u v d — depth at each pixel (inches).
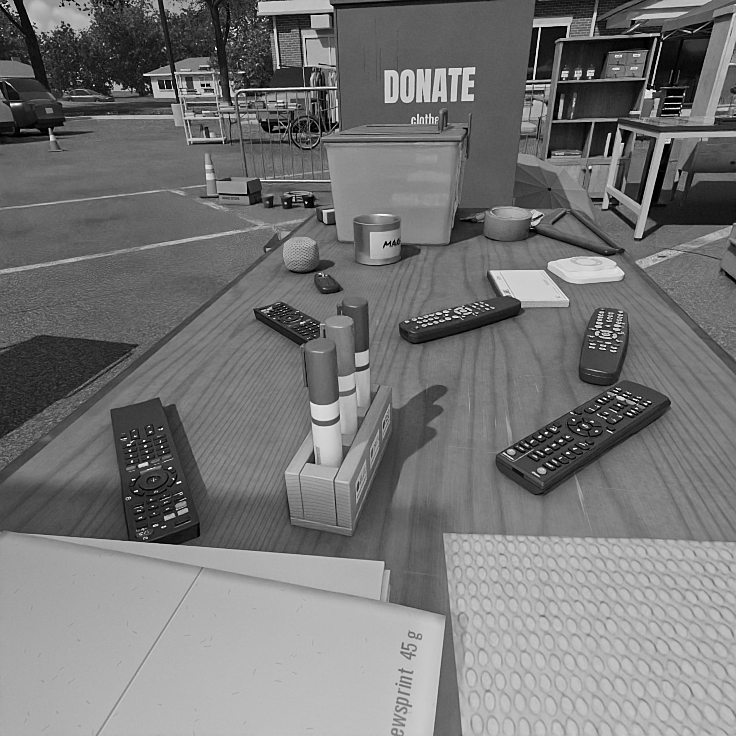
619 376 23.34
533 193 123.22
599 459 18.19
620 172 189.87
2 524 16.11
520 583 13.72
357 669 10.44
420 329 26.53
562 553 14.57
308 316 28.86
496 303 29.40
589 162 189.70
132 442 18.74
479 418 20.62
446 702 11.12
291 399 22.24
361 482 15.64
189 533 15.15
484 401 21.73
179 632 11.26
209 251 151.73
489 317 28.36
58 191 255.71
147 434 19.09
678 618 12.75
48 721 9.76
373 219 40.97
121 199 232.44
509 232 43.90
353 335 15.13
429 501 16.52
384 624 11.30
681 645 12.14
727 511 15.87
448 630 12.58
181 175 299.13
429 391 22.56
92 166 346.55
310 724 9.57
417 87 76.41
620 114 190.35
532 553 14.59
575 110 191.99
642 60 174.02
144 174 306.08
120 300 116.56
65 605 11.95
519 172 126.89
